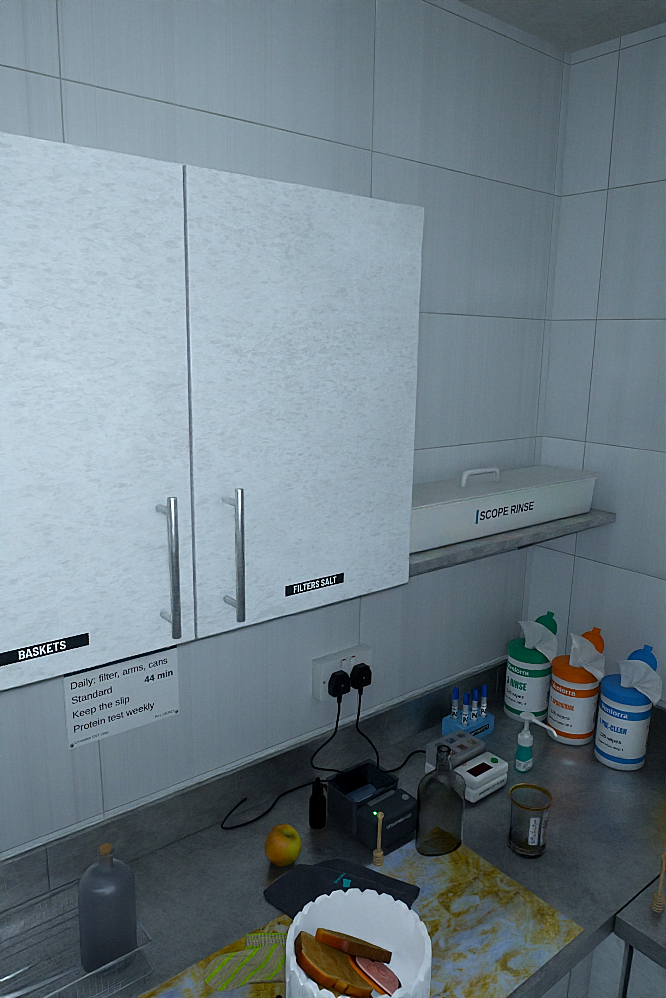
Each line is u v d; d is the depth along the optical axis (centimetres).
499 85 157.4
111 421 83.7
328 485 106.1
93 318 80.2
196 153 117.0
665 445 164.8
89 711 122.9
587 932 117.7
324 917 106.7
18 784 117.5
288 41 123.6
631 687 163.2
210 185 86.0
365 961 100.6
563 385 183.8
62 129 103.8
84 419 81.7
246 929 117.4
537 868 132.4
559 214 178.7
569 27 156.7
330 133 132.4
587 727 172.9
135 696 127.9
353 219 100.2
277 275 94.2
